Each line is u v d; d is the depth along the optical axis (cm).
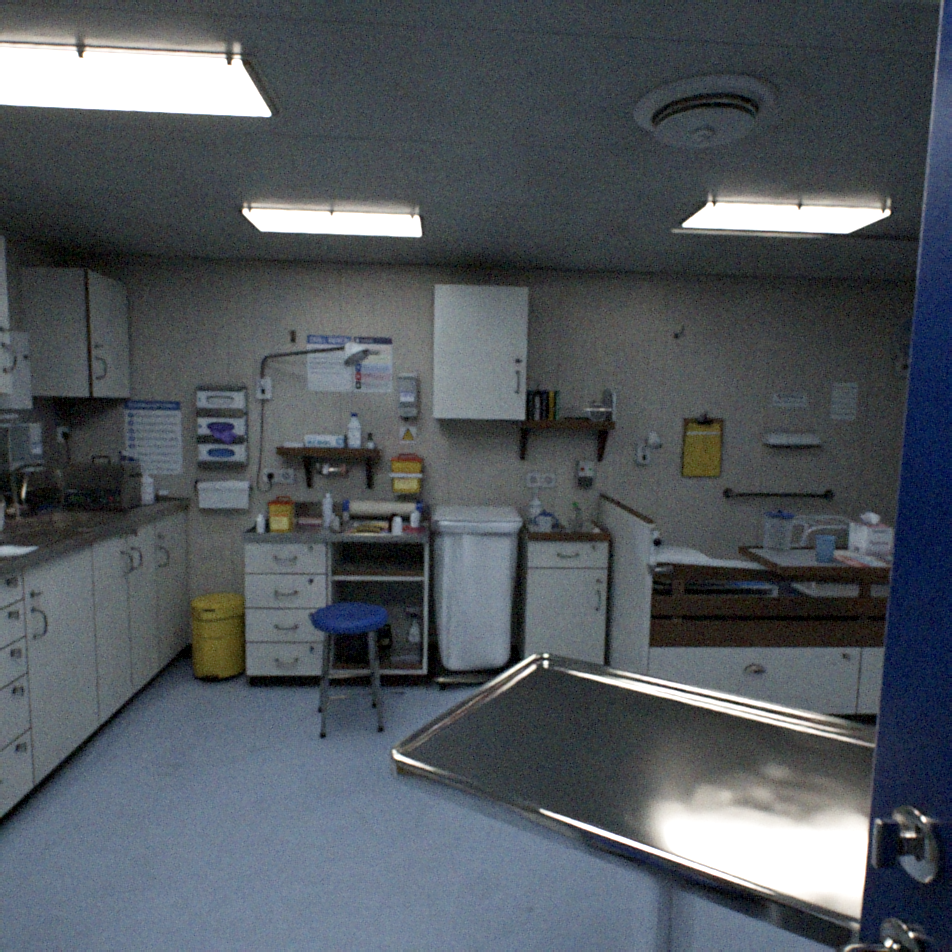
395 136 191.9
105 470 324.4
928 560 50.9
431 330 369.4
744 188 229.9
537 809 83.7
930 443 50.9
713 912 195.1
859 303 381.2
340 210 266.1
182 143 200.5
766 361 381.9
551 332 373.2
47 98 168.7
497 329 335.0
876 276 369.8
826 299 379.9
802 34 136.1
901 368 383.3
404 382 370.8
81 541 259.9
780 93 161.1
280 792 250.7
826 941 67.1
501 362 336.9
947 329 49.3
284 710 317.8
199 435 359.7
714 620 299.8
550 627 349.7
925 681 51.0
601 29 135.8
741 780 94.1
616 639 342.5
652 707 116.7
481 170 217.9
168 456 368.6
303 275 362.4
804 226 268.7
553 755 99.8
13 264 313.4
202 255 353.3
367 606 309.5
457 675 348.0
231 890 199.8
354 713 316.2
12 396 294.0
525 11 130.2
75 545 255.7
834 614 302.4
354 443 362.1
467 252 333.5
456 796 89.6
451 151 202.3
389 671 342.8
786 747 103.7
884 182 221.0
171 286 359.2
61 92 165.2
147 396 364.8
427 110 174.7
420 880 205.7
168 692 334.7
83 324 320.5
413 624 375.9
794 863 76.9
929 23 131.3
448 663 350.0
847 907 70.2
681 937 98.5
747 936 186.4
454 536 340.2
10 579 221.5
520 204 253.3
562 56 146.5
